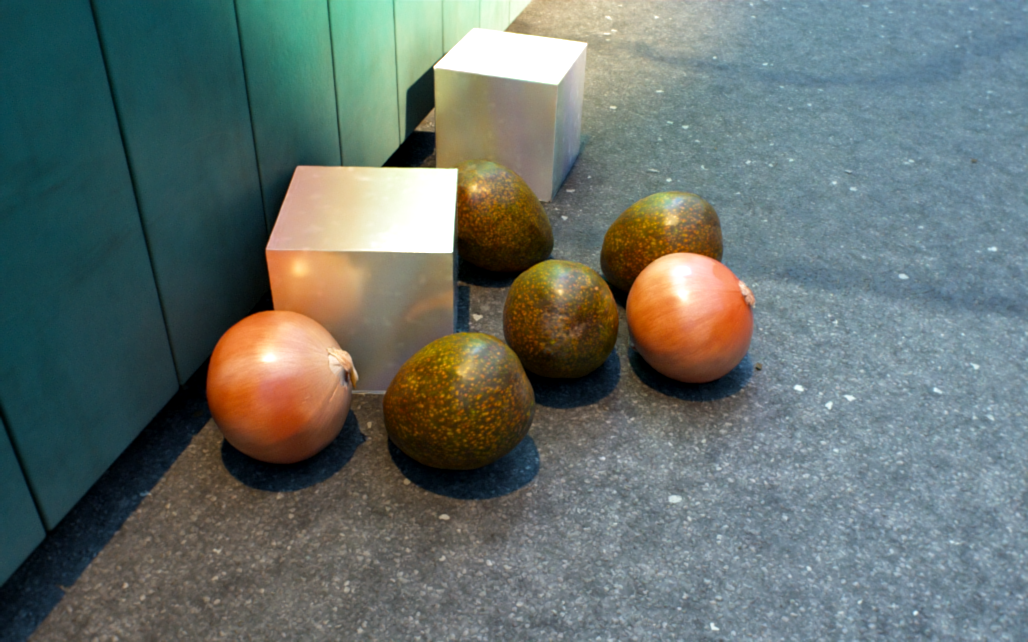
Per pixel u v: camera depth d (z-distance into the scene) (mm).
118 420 460
